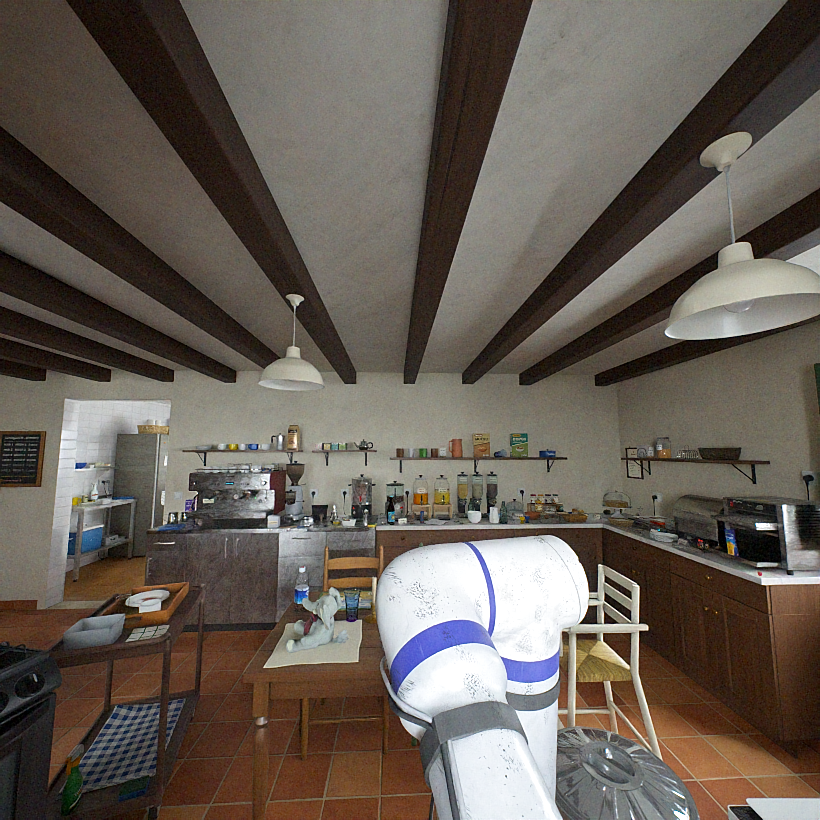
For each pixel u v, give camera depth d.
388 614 0.393
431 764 0.288
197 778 1.751
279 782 1.729
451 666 0.321
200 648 2.191
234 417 3.917
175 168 1.133
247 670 1.376
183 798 1.650
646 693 2.363
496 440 4.048
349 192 1.239
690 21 0.745
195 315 2.008
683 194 1.069
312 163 1.114
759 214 1.354
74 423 3.958
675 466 3.302
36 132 1.004
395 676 0.348
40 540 3.689
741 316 0.965
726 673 2.171
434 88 0.883
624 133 1.009
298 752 1.902
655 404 3.562
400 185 1.206
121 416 5.696
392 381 4.049
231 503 3.480
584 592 0.457
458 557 0.441
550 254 1.625
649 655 2.802
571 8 0.723
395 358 3.446
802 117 0.961
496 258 1.659
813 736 1.875
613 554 3.291
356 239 1.513
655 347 3.085
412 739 1.945
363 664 1.414
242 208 1.112
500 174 1.158
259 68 0.837
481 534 3.367
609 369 3.889
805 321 2.092
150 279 1.592
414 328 2.230
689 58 0.816
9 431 3.756
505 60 0.701
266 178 1.175
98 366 3.725
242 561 3.184
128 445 5.532
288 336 2.788
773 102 0.787
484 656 0.335
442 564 0.427
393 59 0.818
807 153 1.077
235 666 2.662
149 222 1.398
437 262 1.451
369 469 3.938
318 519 3.605
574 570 0.464
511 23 0.641
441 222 1.197
